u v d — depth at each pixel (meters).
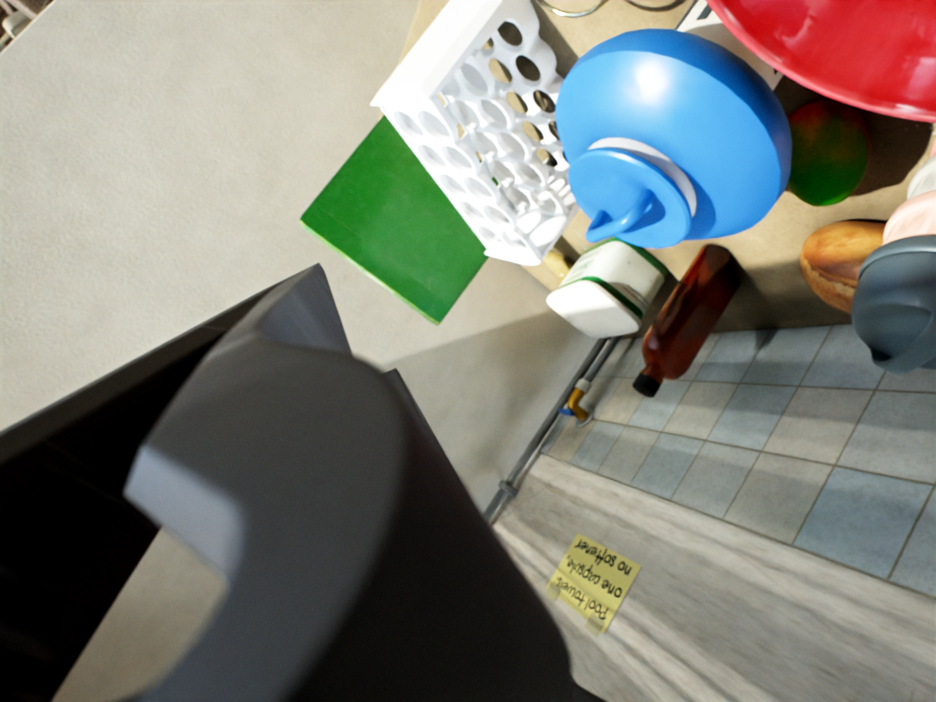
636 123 0.382
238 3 1.047
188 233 1.024
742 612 0.598
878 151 0.495
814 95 0.486
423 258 0.891
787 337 0.795
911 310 0.338
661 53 0.356
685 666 0.613
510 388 1.217
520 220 0.767
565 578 0.870
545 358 1.242
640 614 0.709
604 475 0.947
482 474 1.199
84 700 0.978
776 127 0.361
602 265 0.843
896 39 0.306
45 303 0.957
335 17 1.100
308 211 0.856
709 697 0.569
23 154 0.946
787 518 0.614
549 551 0.954
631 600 0.736
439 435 1.169
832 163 0.450
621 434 0.983
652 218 0.423
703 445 0.796
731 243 0.722
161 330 1.011
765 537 0.630
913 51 0.302
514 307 1.219
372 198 0.878
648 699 0.624
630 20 0.531
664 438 0.878
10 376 0.943
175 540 1.020
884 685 0.457
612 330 0.921
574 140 0.438
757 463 0.696
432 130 0.601
